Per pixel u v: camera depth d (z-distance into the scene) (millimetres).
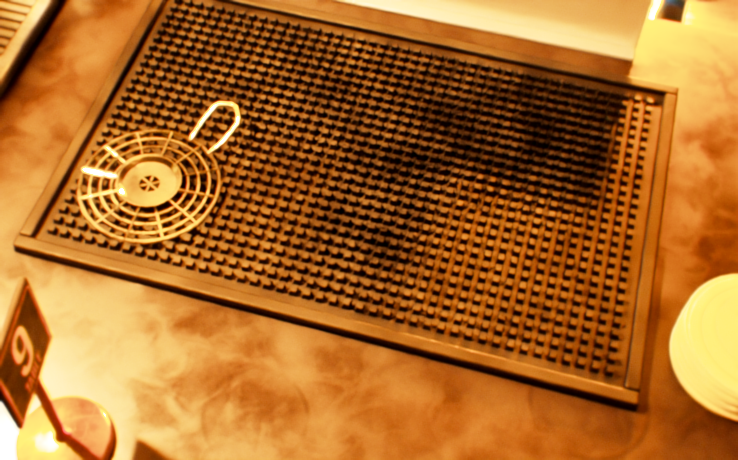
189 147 806
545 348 719
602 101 849
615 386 704
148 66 866
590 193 799
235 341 721
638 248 770
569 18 884
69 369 706
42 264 755
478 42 898
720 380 670
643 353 713
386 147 815
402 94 849
